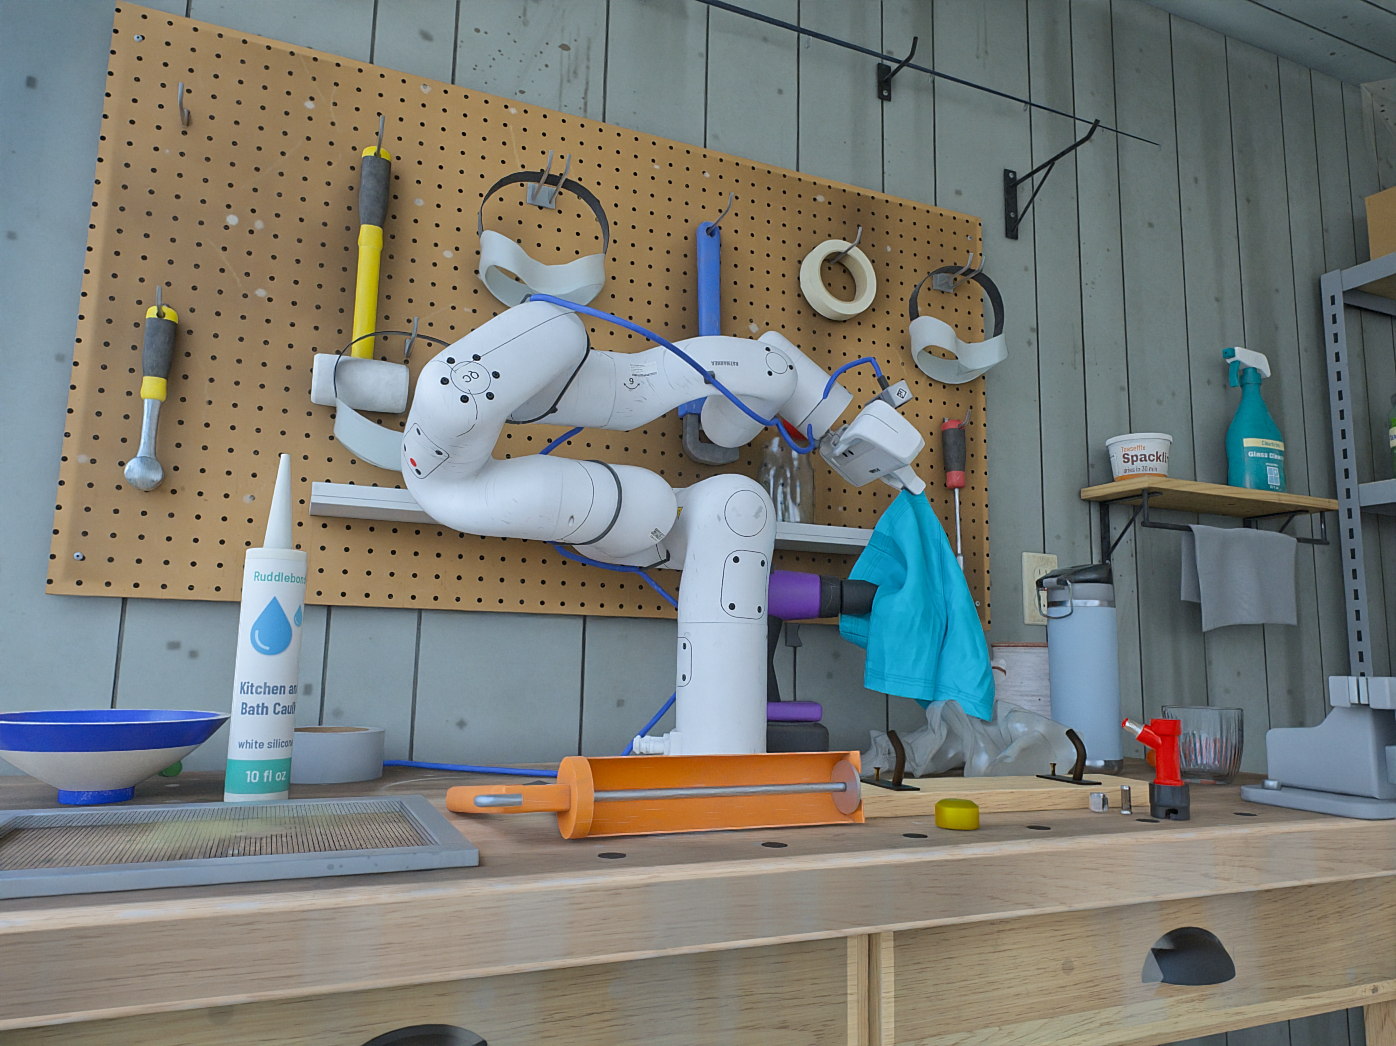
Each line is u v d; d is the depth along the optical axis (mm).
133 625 999
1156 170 1730
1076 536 1542
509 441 1161
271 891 505
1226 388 1732
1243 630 1671
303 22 1148
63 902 477
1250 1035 1558
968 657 1099
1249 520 1704
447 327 1148
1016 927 738
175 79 1060
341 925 500
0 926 443
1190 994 801
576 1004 598
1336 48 1894
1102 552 1554
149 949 465
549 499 898
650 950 564
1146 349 1661
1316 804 867
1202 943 794
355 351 1066
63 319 1008
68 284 1014
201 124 1065
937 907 647
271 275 1075
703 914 579
